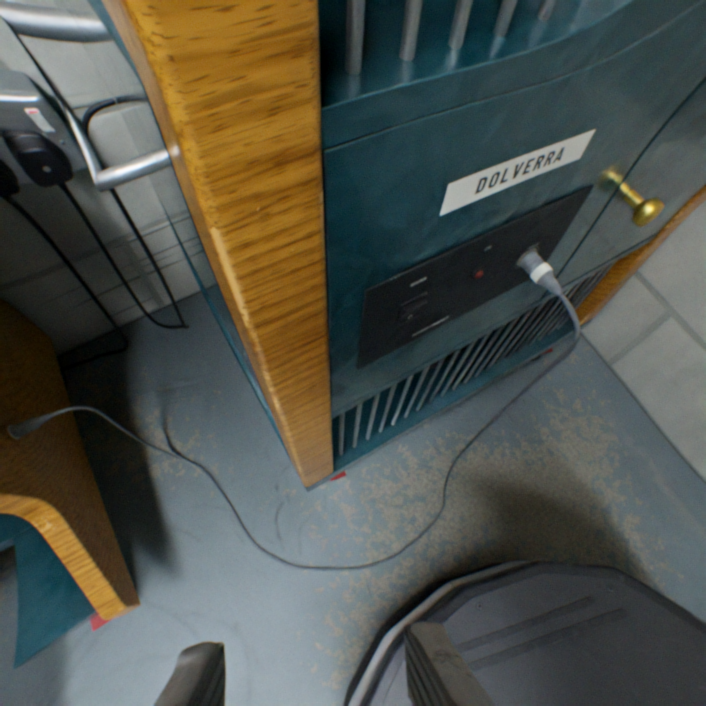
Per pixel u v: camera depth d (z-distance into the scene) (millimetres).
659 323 779
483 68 170
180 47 105
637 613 499
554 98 210
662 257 713
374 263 249
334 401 409
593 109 237
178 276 895
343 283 248
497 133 211
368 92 153
